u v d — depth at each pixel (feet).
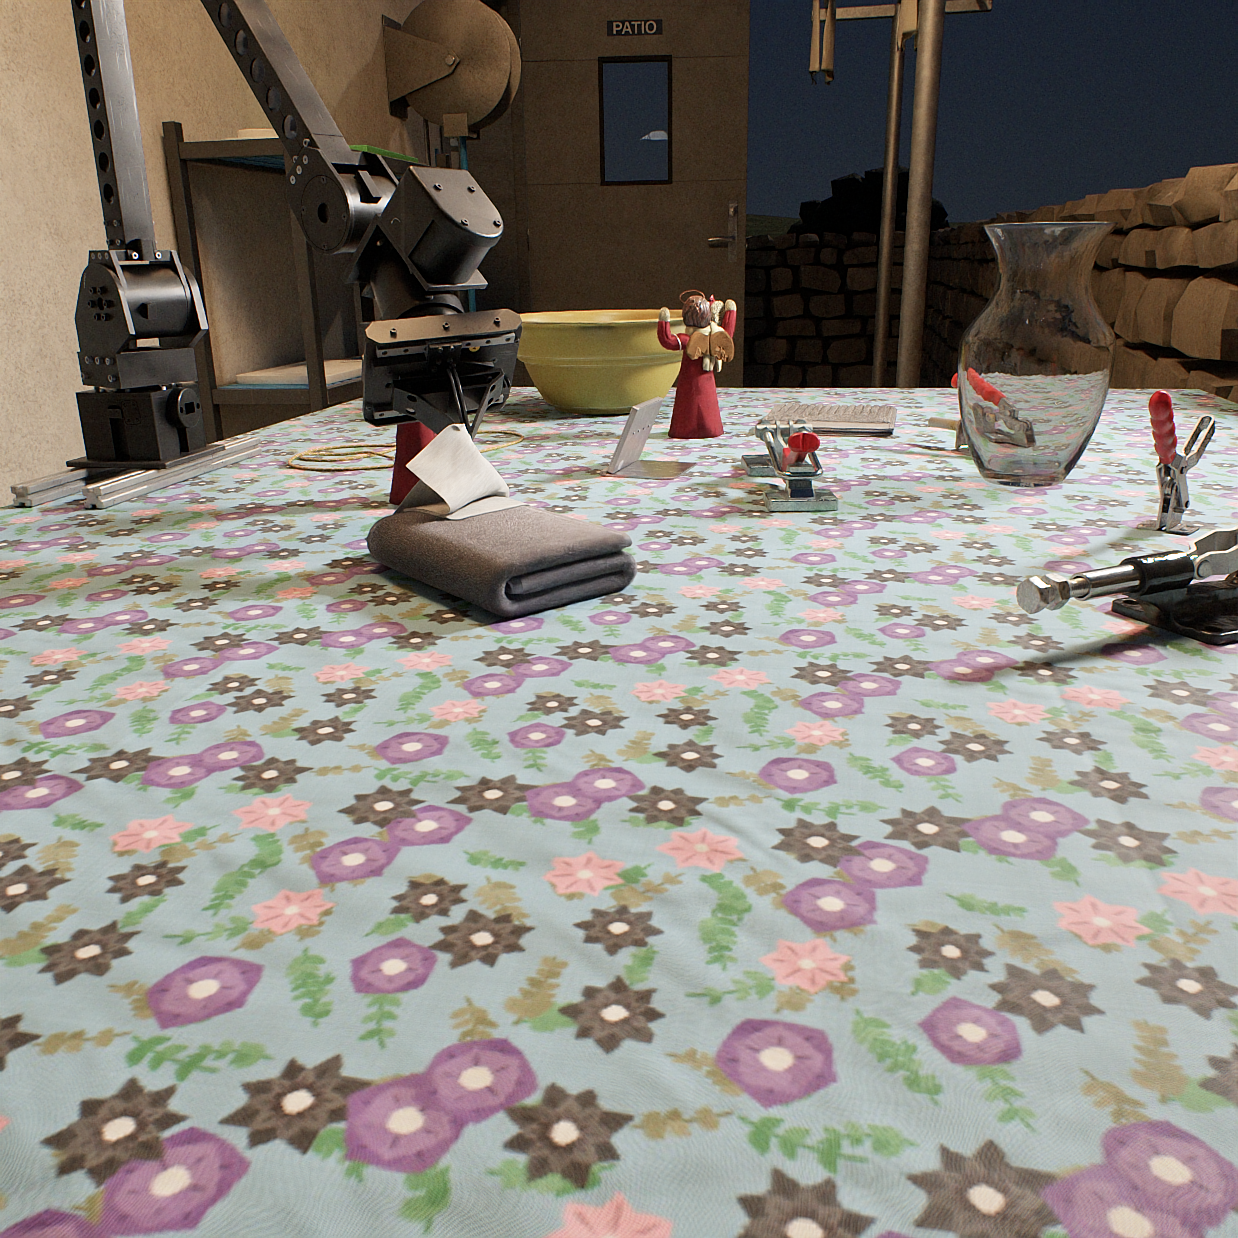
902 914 1.166
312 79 9.584
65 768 1.549
